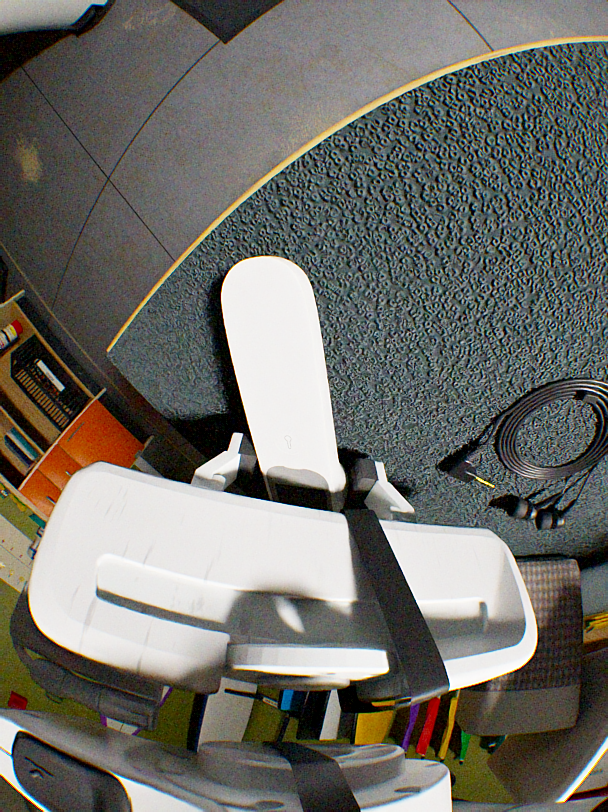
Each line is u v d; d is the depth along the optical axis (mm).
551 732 114
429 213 88
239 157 699
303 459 139
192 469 2110
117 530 87
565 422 124
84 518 85
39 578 62
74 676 53
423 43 354
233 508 109
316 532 111
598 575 221
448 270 100
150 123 633
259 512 111
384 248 102
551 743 99
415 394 143
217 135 655
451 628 91
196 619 76
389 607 85
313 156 84
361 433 172
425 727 1117
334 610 90
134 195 834
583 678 142
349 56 430
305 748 58
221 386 179
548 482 154
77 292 1236
